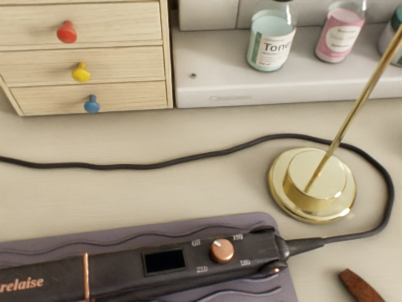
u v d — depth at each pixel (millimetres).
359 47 458
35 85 389
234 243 307
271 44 394
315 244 330
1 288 255
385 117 444
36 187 382
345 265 344
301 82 424
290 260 345
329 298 327
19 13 317
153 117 436
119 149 410
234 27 469
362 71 435
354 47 458
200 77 425
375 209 376
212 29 469
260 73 430
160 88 408
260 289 328
